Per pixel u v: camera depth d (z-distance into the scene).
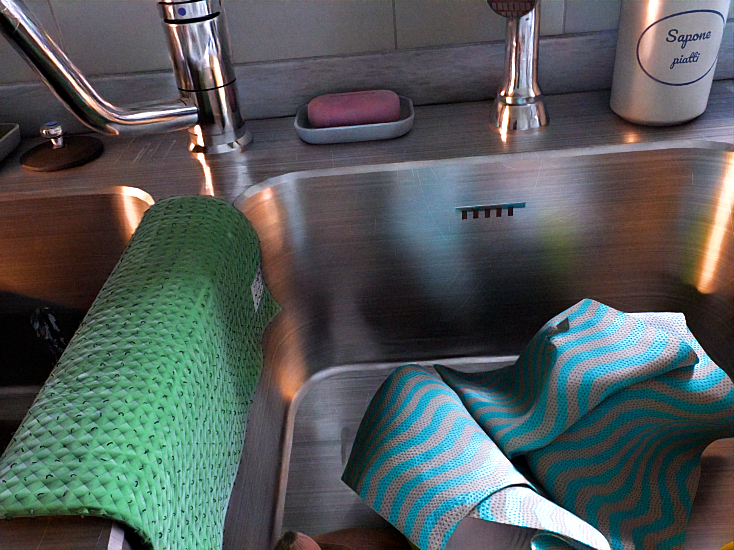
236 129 0.572
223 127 0.522
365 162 0.499
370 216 0.514
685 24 0.458
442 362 0.581
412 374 0.466
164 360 0.315
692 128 0.498
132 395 0.293
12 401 0.590
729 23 0.563
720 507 0.440
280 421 0.517
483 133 0.526
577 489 0.422
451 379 0.498
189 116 0.505
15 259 0.536
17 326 0.569
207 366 0.343
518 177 0.497
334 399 0.556
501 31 0.584
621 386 0.390
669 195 0.503
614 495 0.438
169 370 0.312
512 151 0.492
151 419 0.286
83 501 0.246
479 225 0.517
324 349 0.575
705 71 0.481
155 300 0.351
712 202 0.494
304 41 0.589
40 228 0.521
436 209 0.511
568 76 0.587
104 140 0.588
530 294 0.549
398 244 0.526
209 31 0.484
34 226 0.520
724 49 0.574
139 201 0.498
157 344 0.323
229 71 0.510
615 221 0.515
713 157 0.480
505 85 0.515
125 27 0.583
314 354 0.572
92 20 0.580
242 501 0.397
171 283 0.365
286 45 0.591
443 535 0.341
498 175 0.496
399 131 0.526
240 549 0.382
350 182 0.500
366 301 0.554
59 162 0.538
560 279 0.542
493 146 0.503
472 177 0.497
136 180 0.508
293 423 0.537
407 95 0.596
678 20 0.458
